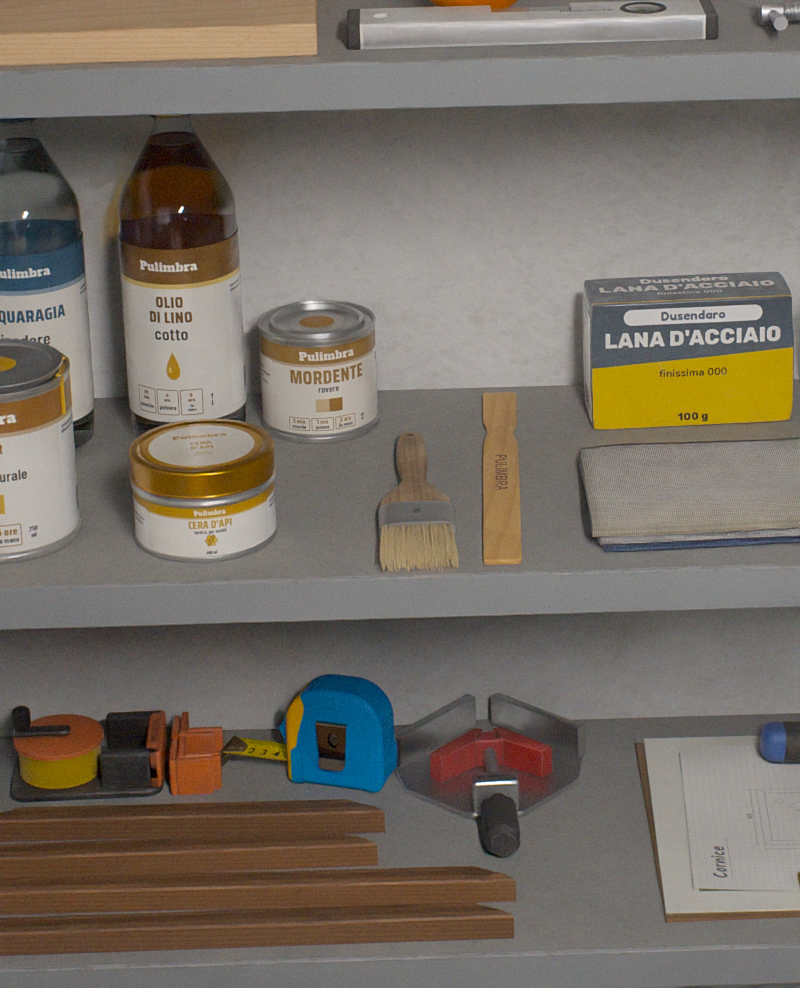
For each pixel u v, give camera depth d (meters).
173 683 2.246
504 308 2.154
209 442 1.907
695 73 1.750
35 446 1.868
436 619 2.234
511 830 2.048
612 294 2.072
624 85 1.751
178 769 2.149
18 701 2.247
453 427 2.093
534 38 1.773
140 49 1.751
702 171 2.124
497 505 1.947
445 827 2.105
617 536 1.876
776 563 1.860
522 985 1.951
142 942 1.952
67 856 2.042
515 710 2.222
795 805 2.111
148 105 1.747
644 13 1.778
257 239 2.132
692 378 2.073
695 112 2.109
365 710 2.132
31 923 1.961
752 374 2.076
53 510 1.891
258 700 2.252
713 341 2.065
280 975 1.943
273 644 2.237
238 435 1.918
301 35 1.754
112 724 2.203
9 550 1.881
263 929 1.952
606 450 2.004
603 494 1.925
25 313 2.010
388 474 2.012
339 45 1.782
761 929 1.966
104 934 1.949
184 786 2.154
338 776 2.157
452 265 2.142
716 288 2.080
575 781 2.158
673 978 1.952
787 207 2.135
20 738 2.170
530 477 2.002
